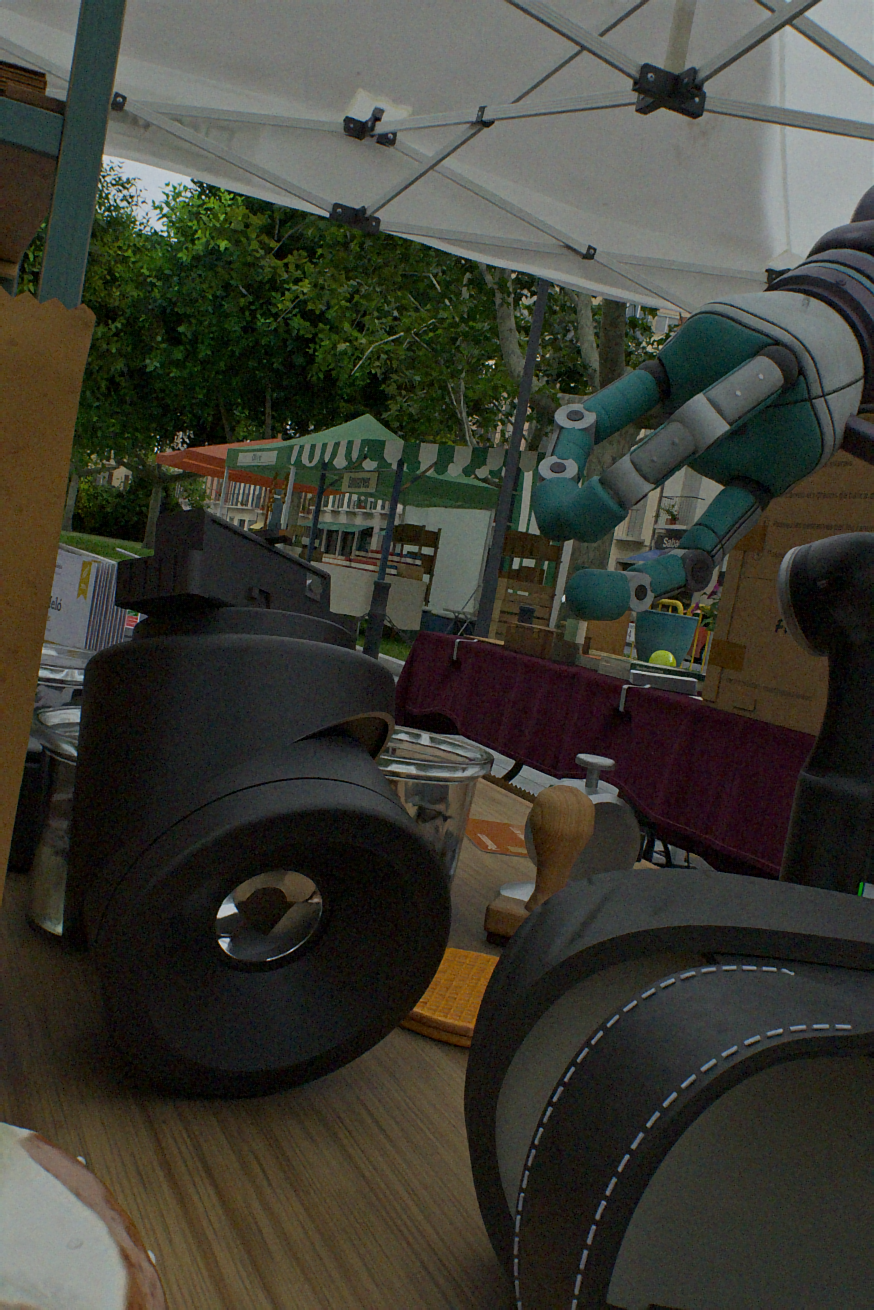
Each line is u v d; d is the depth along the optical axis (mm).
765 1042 174
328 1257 255
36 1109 296
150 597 327
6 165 1208
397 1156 304
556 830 486
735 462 448
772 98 3473
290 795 290
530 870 644
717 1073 172
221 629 331
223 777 298
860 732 486
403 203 3718
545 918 254
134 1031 297
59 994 369
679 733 2267
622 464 390
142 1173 275
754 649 2163
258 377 31112
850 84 3295
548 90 3439
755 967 202
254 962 325
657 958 234
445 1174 299
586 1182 178
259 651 318
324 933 328
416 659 3407
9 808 290
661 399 456
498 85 3438
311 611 372
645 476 390
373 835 298
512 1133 235
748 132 3591
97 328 30471
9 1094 301
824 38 2403
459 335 20845
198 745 311
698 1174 238
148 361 39910
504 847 686
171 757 311
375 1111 327
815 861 491
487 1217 232
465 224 3805
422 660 3369
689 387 445
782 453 430
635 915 235
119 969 287
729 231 4067
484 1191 233
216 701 313
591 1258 170
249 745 311
